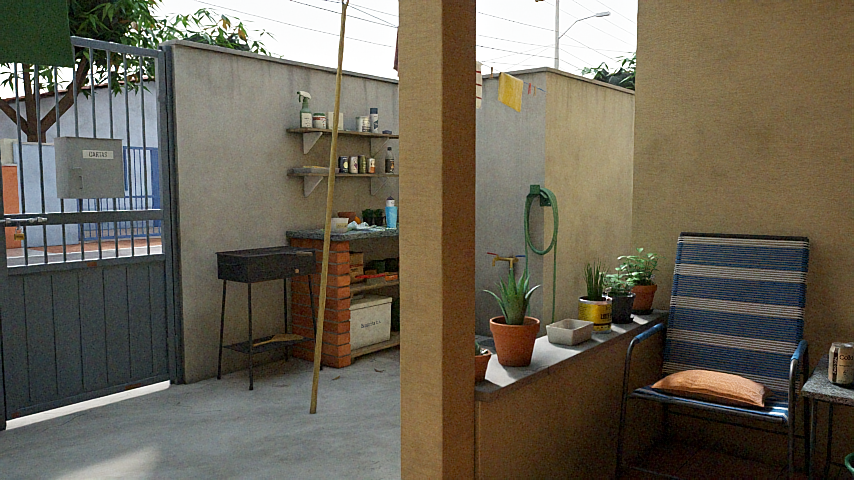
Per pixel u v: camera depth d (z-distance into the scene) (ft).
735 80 8.821
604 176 17.517
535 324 6.601
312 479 8.457
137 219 11.647
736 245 8.955
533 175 15.177
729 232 9.001
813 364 8.462
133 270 11.700
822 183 8.260
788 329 8.095
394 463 8.937
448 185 5.449
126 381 11.711
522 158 15.333
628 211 18.925
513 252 15.668
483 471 6.013
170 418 10.664
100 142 10.729
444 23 5.291
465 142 5.603
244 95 13.115
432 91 5.381
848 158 8.066
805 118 8.330
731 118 8.885
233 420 10.569
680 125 9.320
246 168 13.244
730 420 9.163
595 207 17.185
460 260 5.639
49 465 8.893
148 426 10.314
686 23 9.173
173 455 9.212
